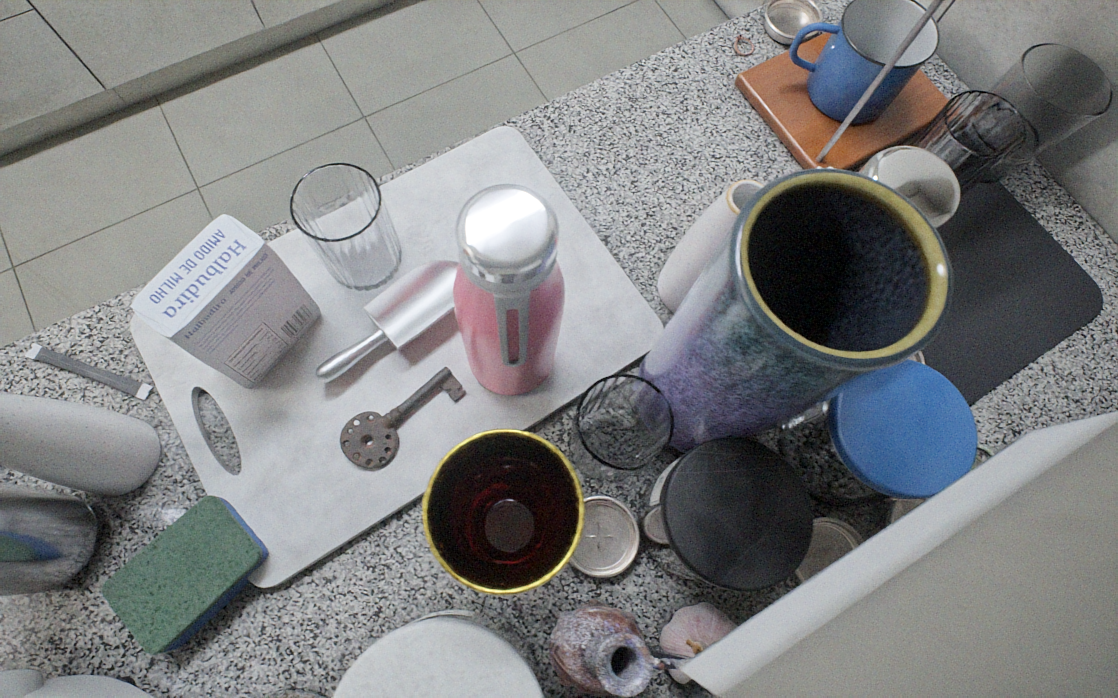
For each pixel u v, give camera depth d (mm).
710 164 608
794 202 311
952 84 649
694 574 394
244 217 1556
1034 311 564
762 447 411
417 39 1753
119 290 1484
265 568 467
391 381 517
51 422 397
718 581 383
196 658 457
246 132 1637
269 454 494
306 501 483
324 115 1661
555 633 426
